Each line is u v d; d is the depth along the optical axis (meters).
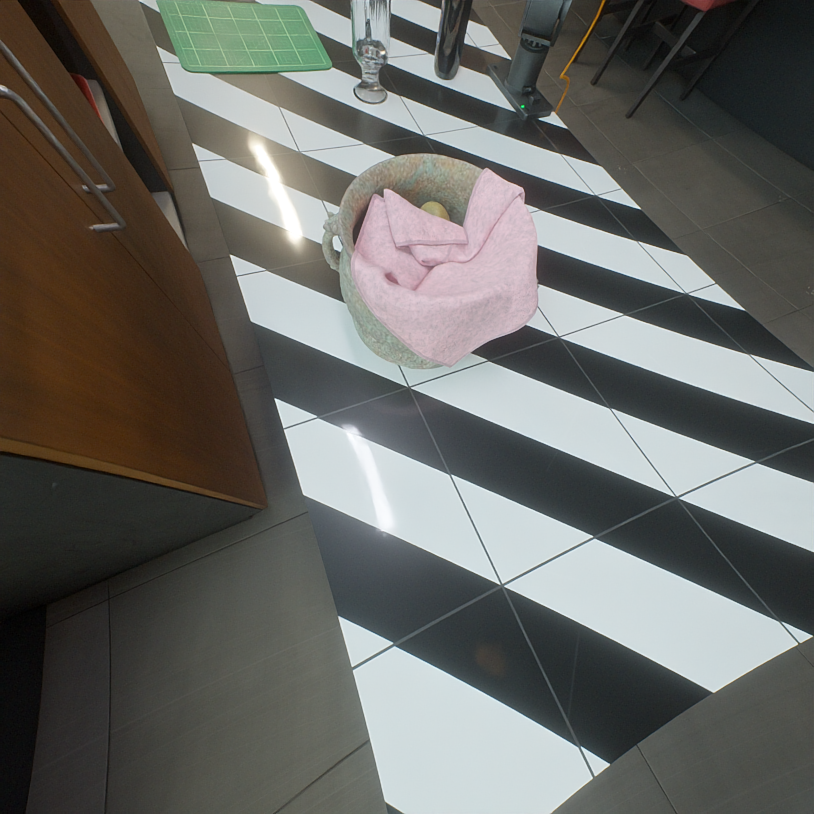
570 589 0.349
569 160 0.667
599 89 2.254
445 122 0.678
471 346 0.379
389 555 0.343
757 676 0.989
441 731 0.294
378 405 0.412
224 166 0.557
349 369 0.429
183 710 0.827
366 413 0.406
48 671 0.840
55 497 0.372
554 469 0.401
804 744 0.946
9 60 0.457
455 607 0.331
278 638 0.893
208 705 0.833
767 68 2.080
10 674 0.783
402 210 0.358
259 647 0.882
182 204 1.496
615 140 2.052
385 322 0.325
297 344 0.436
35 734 0.800
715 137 2.125
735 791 0.891
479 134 0.674
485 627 0.327
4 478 0.306
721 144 2.096
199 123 0.590
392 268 0.364
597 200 0.625
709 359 0.495
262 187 0.549
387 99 0.687
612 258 0.566
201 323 0.947
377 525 0.354
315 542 0.994
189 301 0.912
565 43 2.439
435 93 0.713
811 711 0.976
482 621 0.328
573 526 0.376
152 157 1.261
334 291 0.479
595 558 0.364
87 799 0.774
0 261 0.334
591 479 0.401
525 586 0.345
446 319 0.311
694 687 0.329
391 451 0.389
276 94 0.650
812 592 0.377
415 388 0.427
